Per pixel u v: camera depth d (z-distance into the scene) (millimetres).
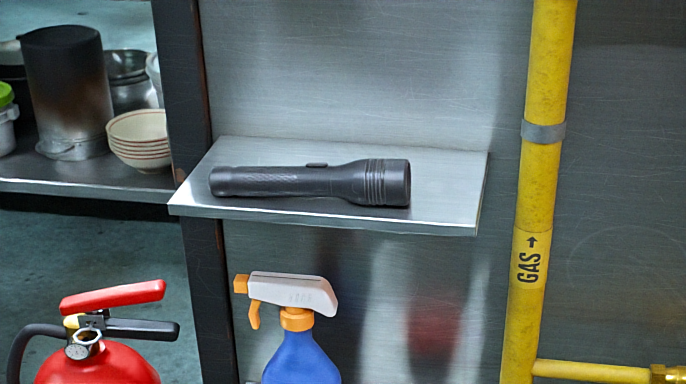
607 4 818
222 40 902
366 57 885
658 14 815
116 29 3470
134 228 2176
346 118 924
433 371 1080
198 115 939
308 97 919
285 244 1019
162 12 886
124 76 2331
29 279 1991
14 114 2146
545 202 853
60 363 1145
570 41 774
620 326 1001
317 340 1085
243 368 1129
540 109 804
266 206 823
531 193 850
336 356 1093
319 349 1004
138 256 2068
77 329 1107
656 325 992
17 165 2135
